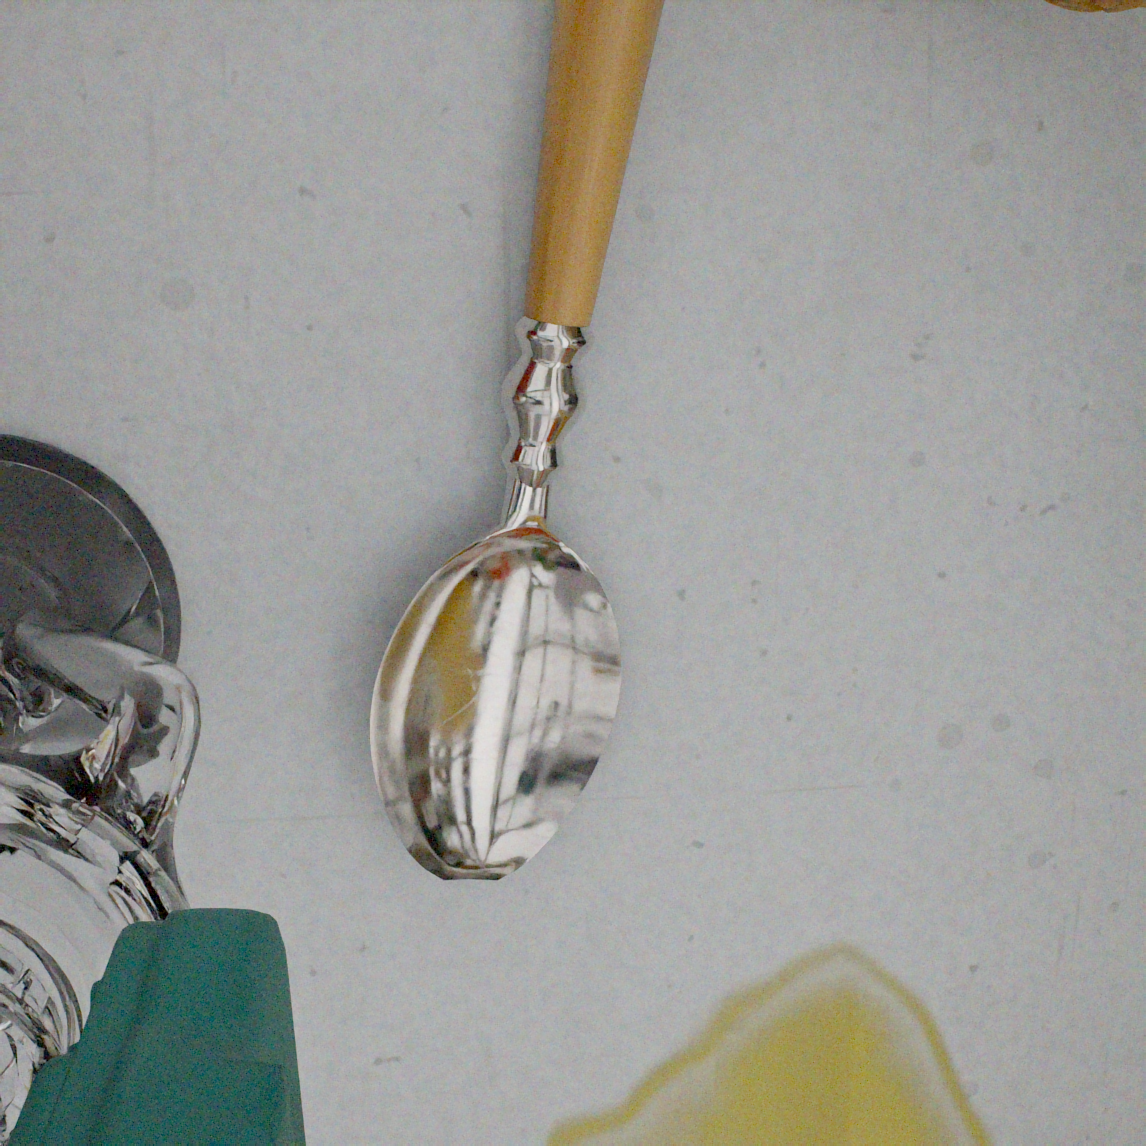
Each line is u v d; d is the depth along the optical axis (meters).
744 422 0.286
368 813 0.301
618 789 0.303
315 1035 0.313
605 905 0.309
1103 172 0.277
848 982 0.317
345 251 0.274
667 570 0.292
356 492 0.285
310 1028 0.313
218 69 0.264
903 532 0.293
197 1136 0.127
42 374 0.276
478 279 0.276
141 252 0.272
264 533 0.286
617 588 0.293
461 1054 0.316
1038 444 0.290
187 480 0.283
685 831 0.306
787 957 0.315
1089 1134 0.331
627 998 0.315
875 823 0.308
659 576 0.292
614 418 0.284
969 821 0.309
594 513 0.289
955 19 0.269
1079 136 0.275
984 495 0.292
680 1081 0.321
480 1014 0.314
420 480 0.285
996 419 0.288
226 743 0.296
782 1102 0.323
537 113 0.269
